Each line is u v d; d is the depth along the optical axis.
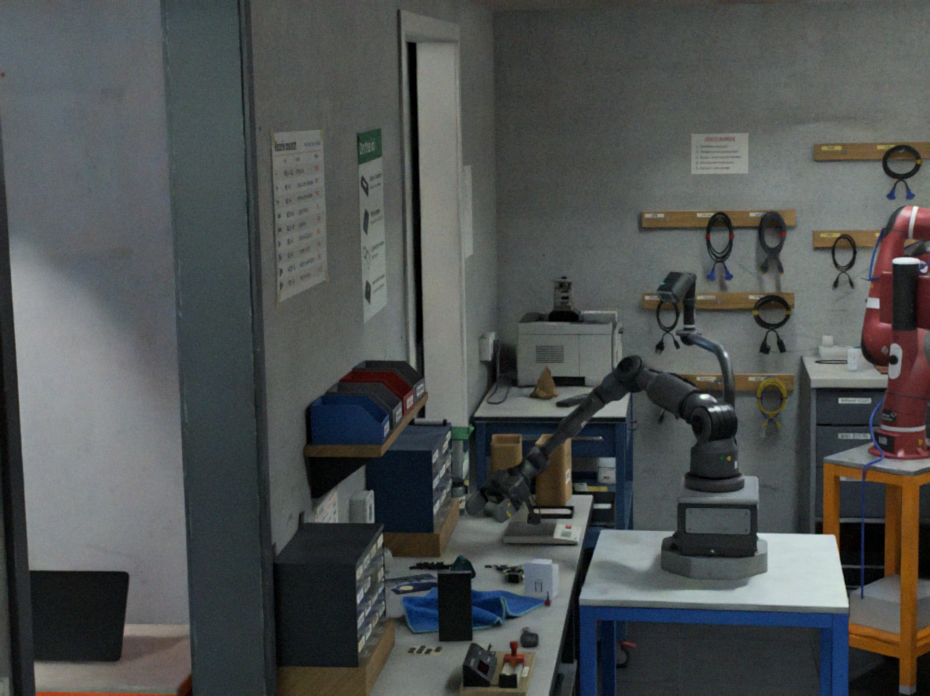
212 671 2.912
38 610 3.117
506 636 3.252
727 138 6.290
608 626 3.999
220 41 2.743
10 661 1.817
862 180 6.257
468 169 5.595
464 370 5.431
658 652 5.797
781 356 6.393
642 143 6.334
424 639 3.245
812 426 5.920
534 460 3.864
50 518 3.320
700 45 6.254
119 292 3.233
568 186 6.392
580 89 6.331
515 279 6.471
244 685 2.909
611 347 5.989
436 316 5.411
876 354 5.405
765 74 6.241
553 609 3.413
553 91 6.344
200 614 2.899
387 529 3.815
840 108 6.227
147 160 3.187
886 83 6.194
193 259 2.805
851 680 5.500
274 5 2.972
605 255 6.415
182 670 3.043
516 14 6.318
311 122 3.262
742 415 6.445
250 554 2.872
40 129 3.203
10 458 1.786
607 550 3.820
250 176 2.776
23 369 3.280
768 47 6.225
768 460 6.459
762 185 6.304
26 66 3.187
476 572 3.683
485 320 6.086
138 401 3.262
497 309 6.474
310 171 3.242
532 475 3.849
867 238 6.266
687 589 3.515
